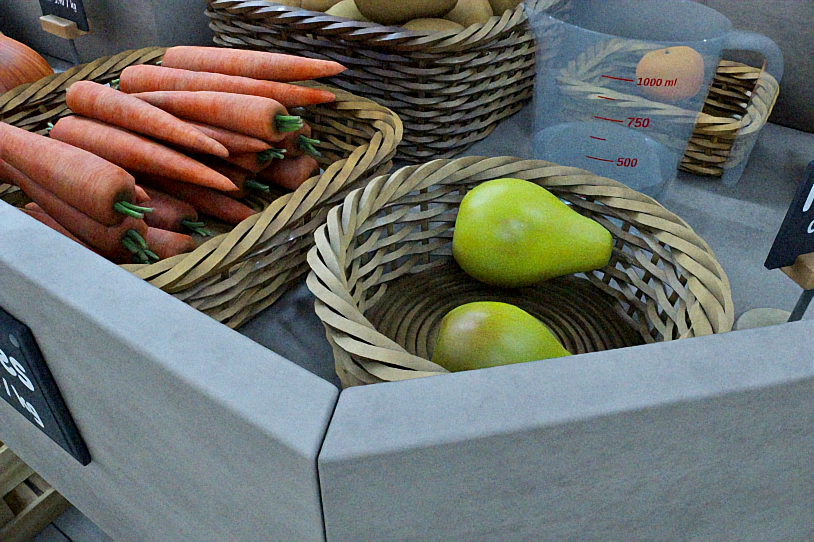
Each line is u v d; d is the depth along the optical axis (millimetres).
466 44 453
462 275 400
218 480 190
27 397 260
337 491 155
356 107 447
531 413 158
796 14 553
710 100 615
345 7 539
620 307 376
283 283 387
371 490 158
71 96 429
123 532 377
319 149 491
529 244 334
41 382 235
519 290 392
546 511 183
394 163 527
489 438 154
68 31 585
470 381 166
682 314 316
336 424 154
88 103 422
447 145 515
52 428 263
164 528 262
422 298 383
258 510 184
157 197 411
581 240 340
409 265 398
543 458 165
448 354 266
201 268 300
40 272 198
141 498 257
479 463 160
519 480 169
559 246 338
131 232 339
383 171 417
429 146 513
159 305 187
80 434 260
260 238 325
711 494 199
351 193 350
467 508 172
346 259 338
